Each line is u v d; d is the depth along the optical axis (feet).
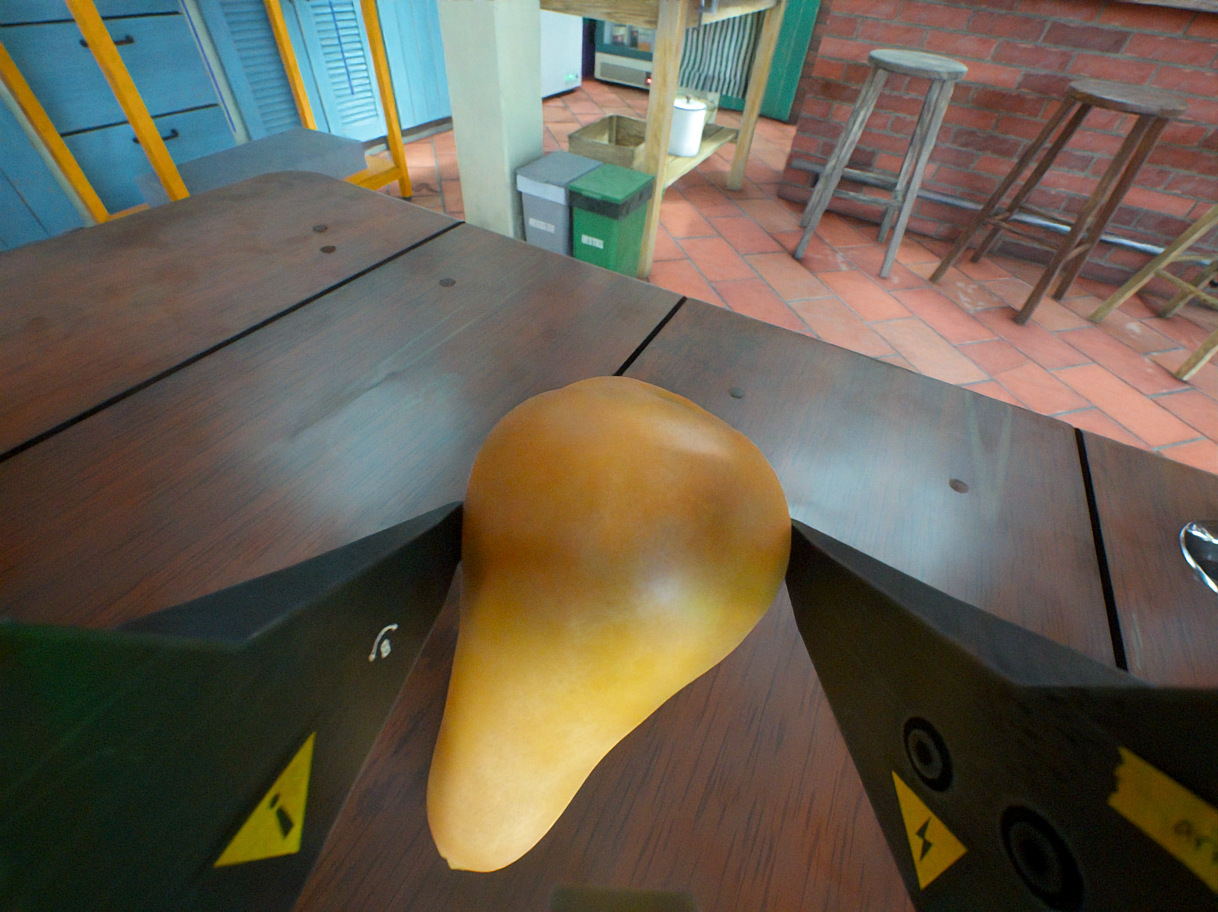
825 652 0.293
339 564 0.245
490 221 5.331
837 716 0.281
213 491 0.690
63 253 1.068
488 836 0.346
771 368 0.974
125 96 4.050
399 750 0.498
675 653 0.274
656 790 0.491
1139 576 0.709
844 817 0.487
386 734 0.506
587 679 0.285
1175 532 0.769
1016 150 6.808
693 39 7.830
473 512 0.309
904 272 6.965
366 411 0.817
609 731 0.316
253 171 5.648
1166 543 0.753
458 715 0.346
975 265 7.284
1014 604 0.661
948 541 0.723
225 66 6.153
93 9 3.730
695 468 0.271
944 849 0.204
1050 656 0.193
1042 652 0.196
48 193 5.260
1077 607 0.664
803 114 7.693
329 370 0.878
